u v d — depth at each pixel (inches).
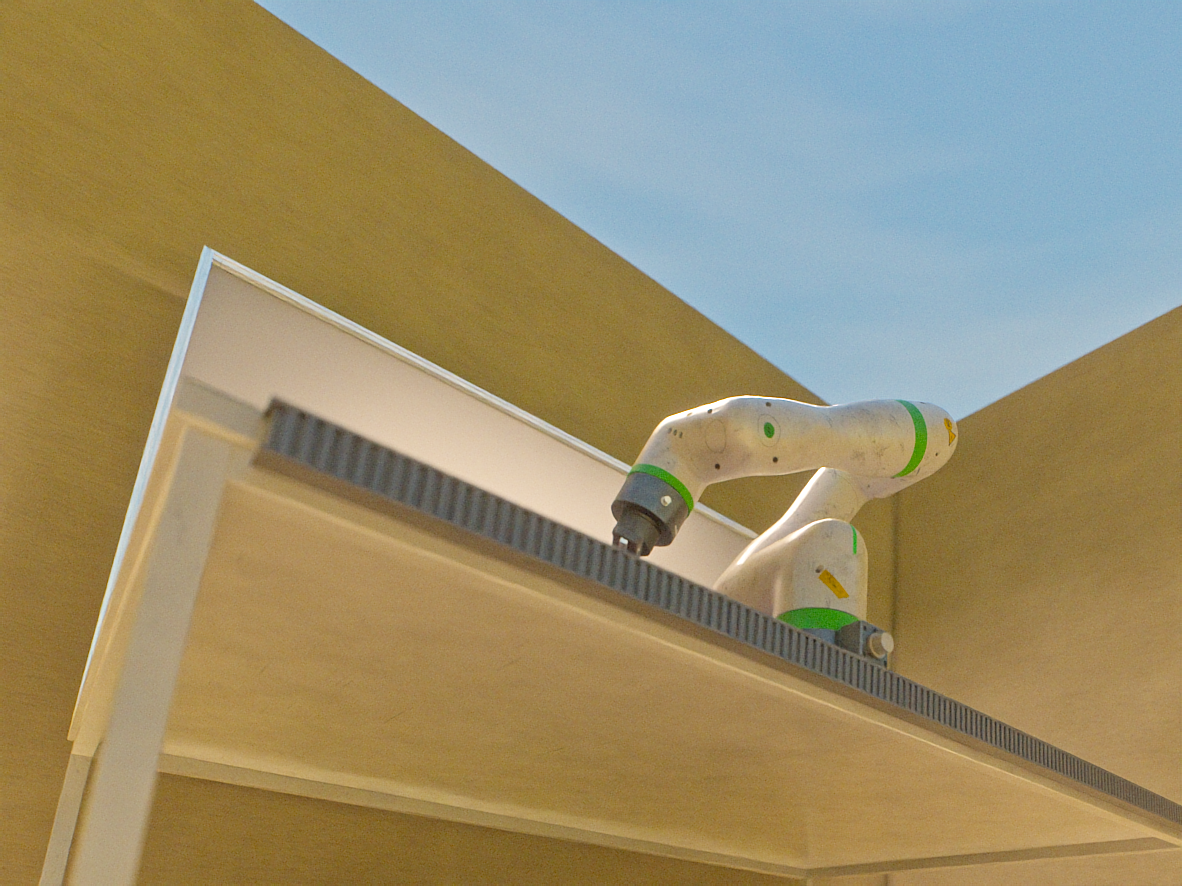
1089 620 111.40
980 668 123.21
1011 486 125.37
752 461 43.70
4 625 59.45
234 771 62.39
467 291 90.08
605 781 62.33
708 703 43.57
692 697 42.73
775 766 55.83
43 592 61.30
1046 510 119.85
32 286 62.70
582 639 35.79
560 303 98.75
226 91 74.45
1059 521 117.86
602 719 47.06
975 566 127.57
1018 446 125.82
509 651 37.45
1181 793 98.02
